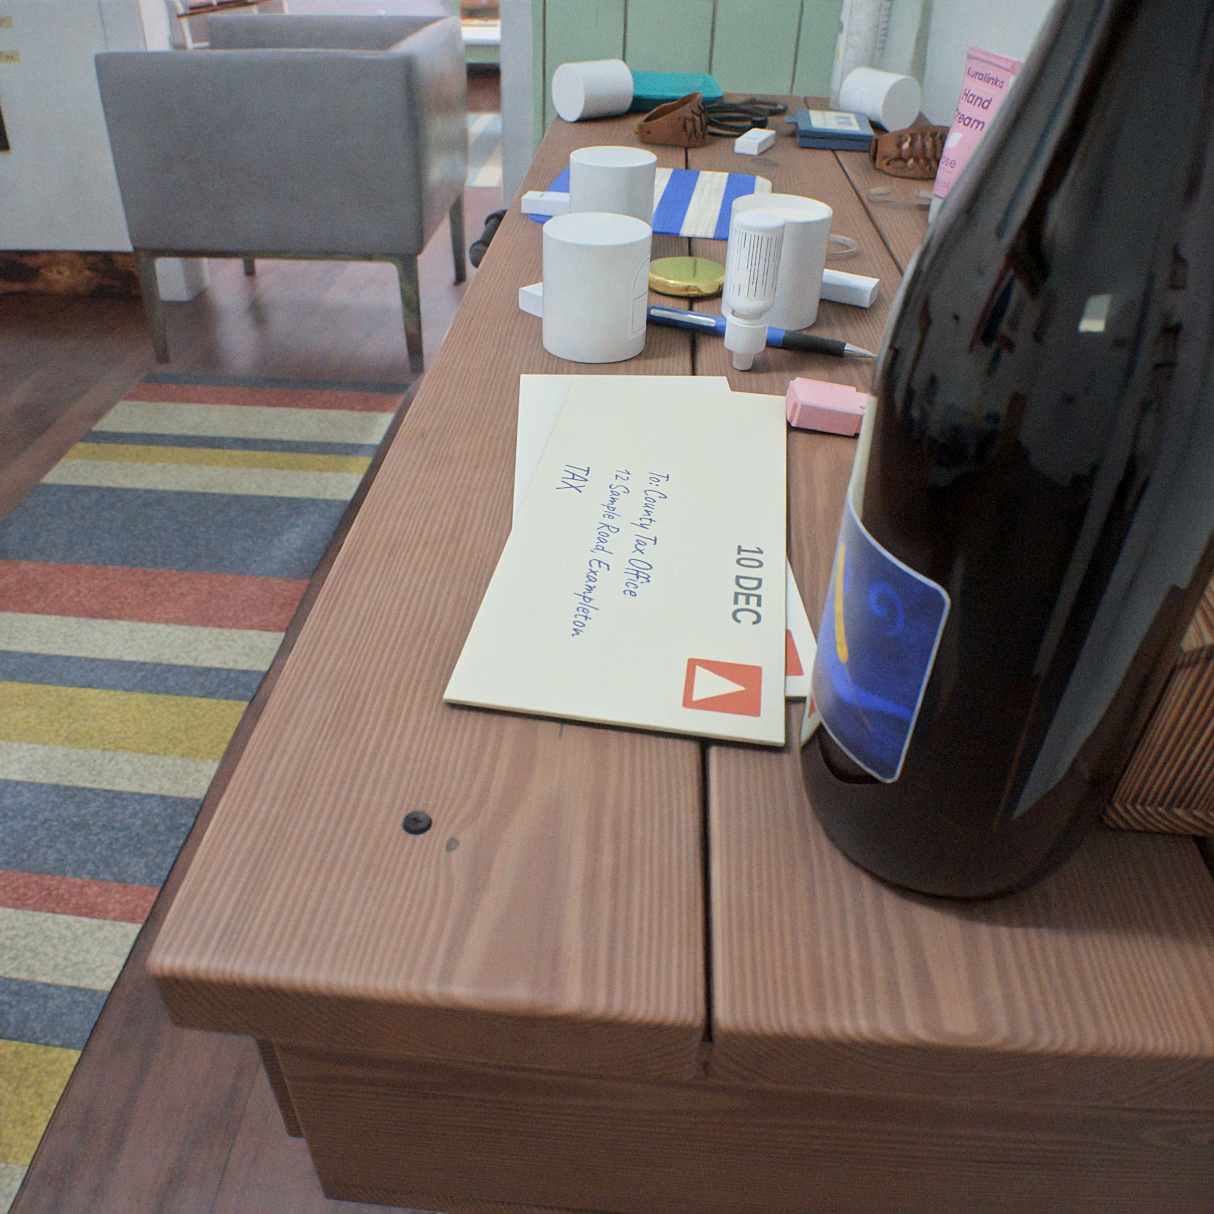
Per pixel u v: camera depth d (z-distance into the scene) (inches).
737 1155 12.33
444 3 232.69
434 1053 9.93
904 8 49.30
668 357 21.39
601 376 20.31
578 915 10.14
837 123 38.65
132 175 86.68
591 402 19.13
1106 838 11.05
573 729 12.30
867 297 23.96
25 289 112.16
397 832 10.95
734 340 20.47
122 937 45.80
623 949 9.82
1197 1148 11.55
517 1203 13.77
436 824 11.05
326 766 11.71
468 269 120.97
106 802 52.40
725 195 31.70
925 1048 9.19
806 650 13.45
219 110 82.92
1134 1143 11.55
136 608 65.94
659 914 10.16
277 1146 38.49
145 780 53.75
